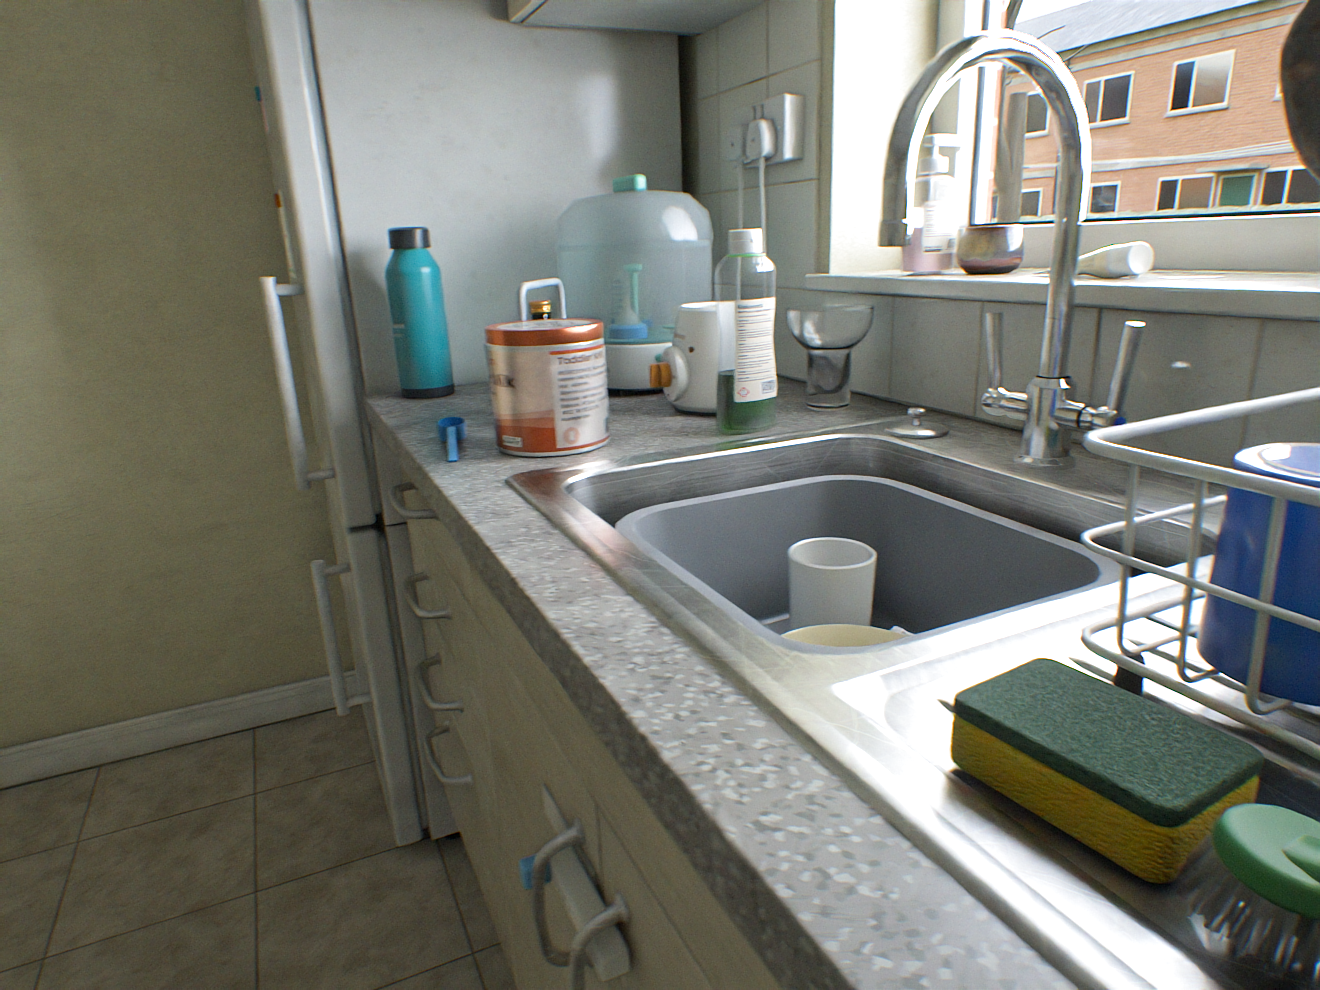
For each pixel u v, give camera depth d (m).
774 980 0.397
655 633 0.489
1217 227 0.878
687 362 1.067
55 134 1.650
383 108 1.263
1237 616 0.368
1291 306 0.652
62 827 1.764
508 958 1.184
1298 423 0.677
